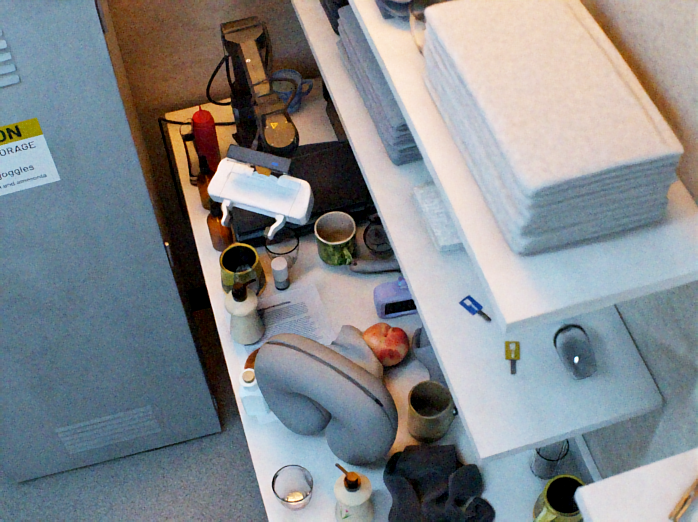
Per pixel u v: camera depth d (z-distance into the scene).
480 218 1.189
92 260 2.133
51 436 2.666
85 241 2.078
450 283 1.573
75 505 2.800
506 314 1.105
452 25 1.207
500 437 1.408
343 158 2.236
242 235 2.166
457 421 1.935
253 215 2.140
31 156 1.839
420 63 1.358
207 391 2.706
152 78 2.399
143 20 2.249
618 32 1.283
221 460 2.879
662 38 1.170
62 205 1.971
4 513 2.786
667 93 1.197
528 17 1.214
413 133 1.301
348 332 1.998
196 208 2.285
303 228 2.197
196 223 2.258
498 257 1.153
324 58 1.902
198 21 2.301
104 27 1.659
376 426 1.697
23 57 1.651
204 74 2.439
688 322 1.300
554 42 1.184
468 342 1.506
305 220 1.809
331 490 1.856
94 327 2.327
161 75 2.400
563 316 1.124
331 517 1.823
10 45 1.622
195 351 2.532
